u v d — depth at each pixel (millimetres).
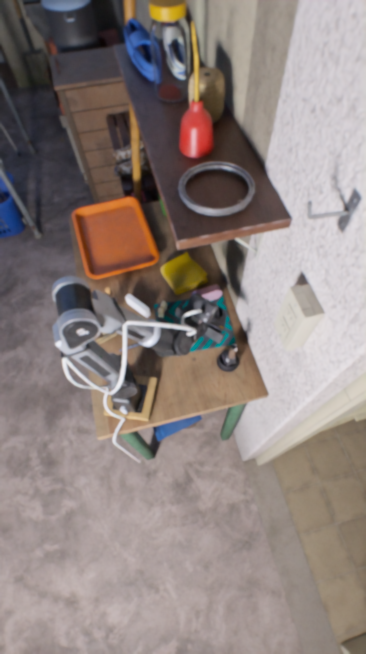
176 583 1311
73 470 1514
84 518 1423
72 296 455
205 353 926
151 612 1270
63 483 1489
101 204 1180
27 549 1373
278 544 1367
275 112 498
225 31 604
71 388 1699
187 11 785
